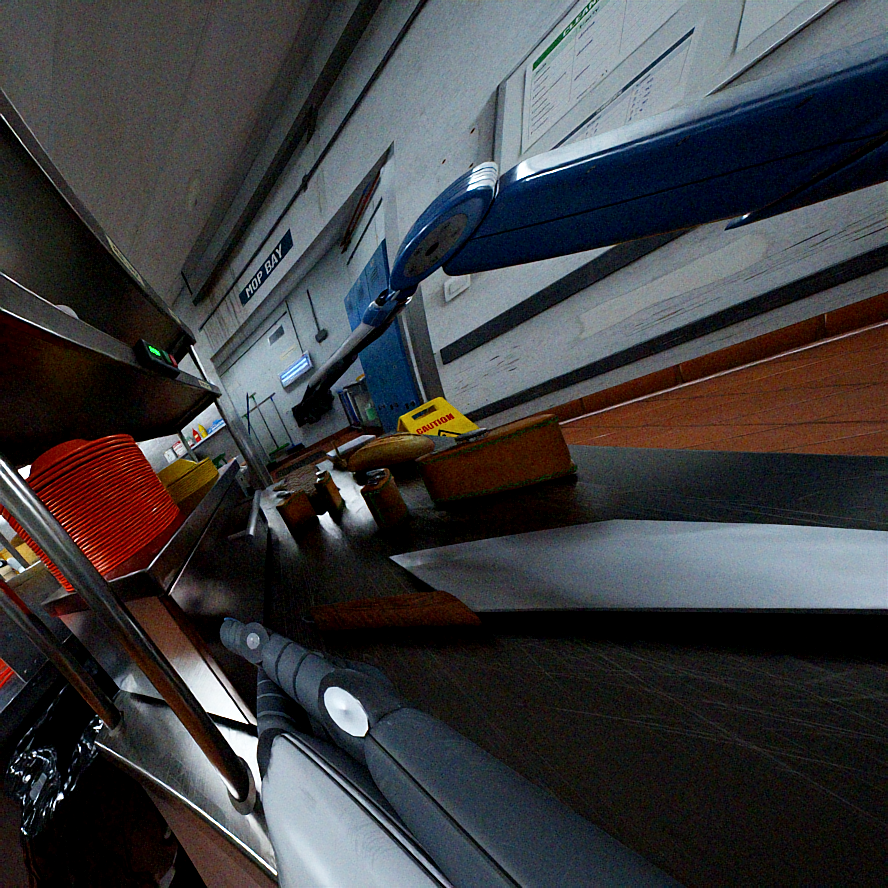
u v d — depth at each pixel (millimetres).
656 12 1365
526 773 184
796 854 160
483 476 370
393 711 76
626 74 1399
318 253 3387
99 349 293
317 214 1718
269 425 4659
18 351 269
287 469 4352
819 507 257
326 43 1577
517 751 191
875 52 375
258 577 420
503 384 1733
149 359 381
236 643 142
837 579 209
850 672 193
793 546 226
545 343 1641
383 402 2537
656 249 1495
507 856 55
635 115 1413
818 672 194
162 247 1721
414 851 62
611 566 242
